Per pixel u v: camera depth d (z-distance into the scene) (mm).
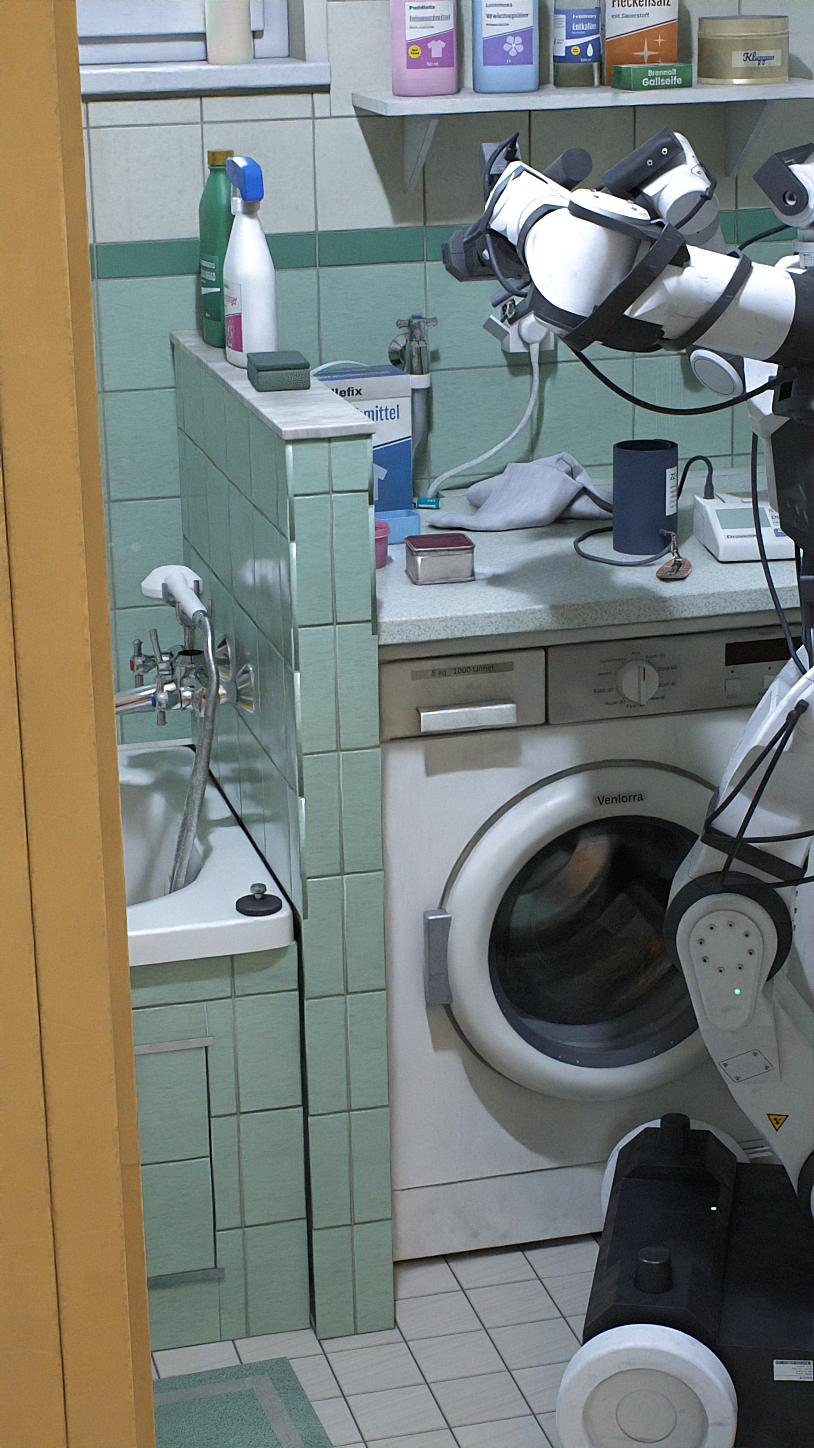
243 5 3615
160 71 3587
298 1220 3362
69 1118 945
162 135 3633
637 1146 3419
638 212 2542
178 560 3806
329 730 3151
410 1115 3479
